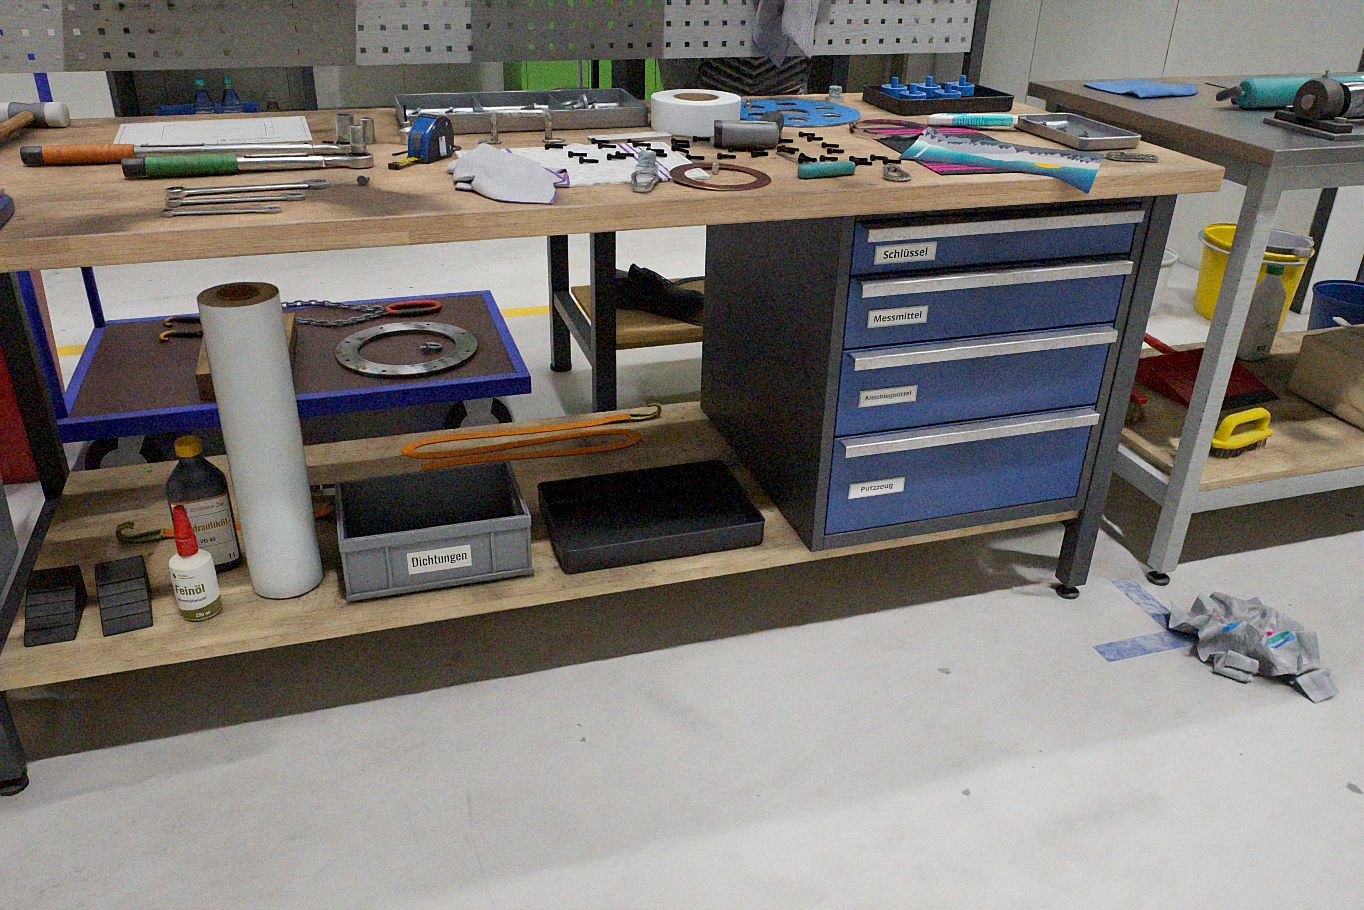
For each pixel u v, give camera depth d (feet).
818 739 5.830
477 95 6.498
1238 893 4.984
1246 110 6.809
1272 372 8.563
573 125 6.107
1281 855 5.187
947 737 5.865
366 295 11.870
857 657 6.460
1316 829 5.337
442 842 5.149
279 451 5.329
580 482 6.608
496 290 12.106
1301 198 11.779
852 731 5.891
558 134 6.011
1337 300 10.223
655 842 5.178
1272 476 7.084
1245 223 6.116
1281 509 8.137
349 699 6.031
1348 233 11.652
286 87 15.646
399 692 6.092
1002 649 6.558
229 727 5.812
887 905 4.885
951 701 6.126
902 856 5.135
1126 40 14.035
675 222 4.873
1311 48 11.434
